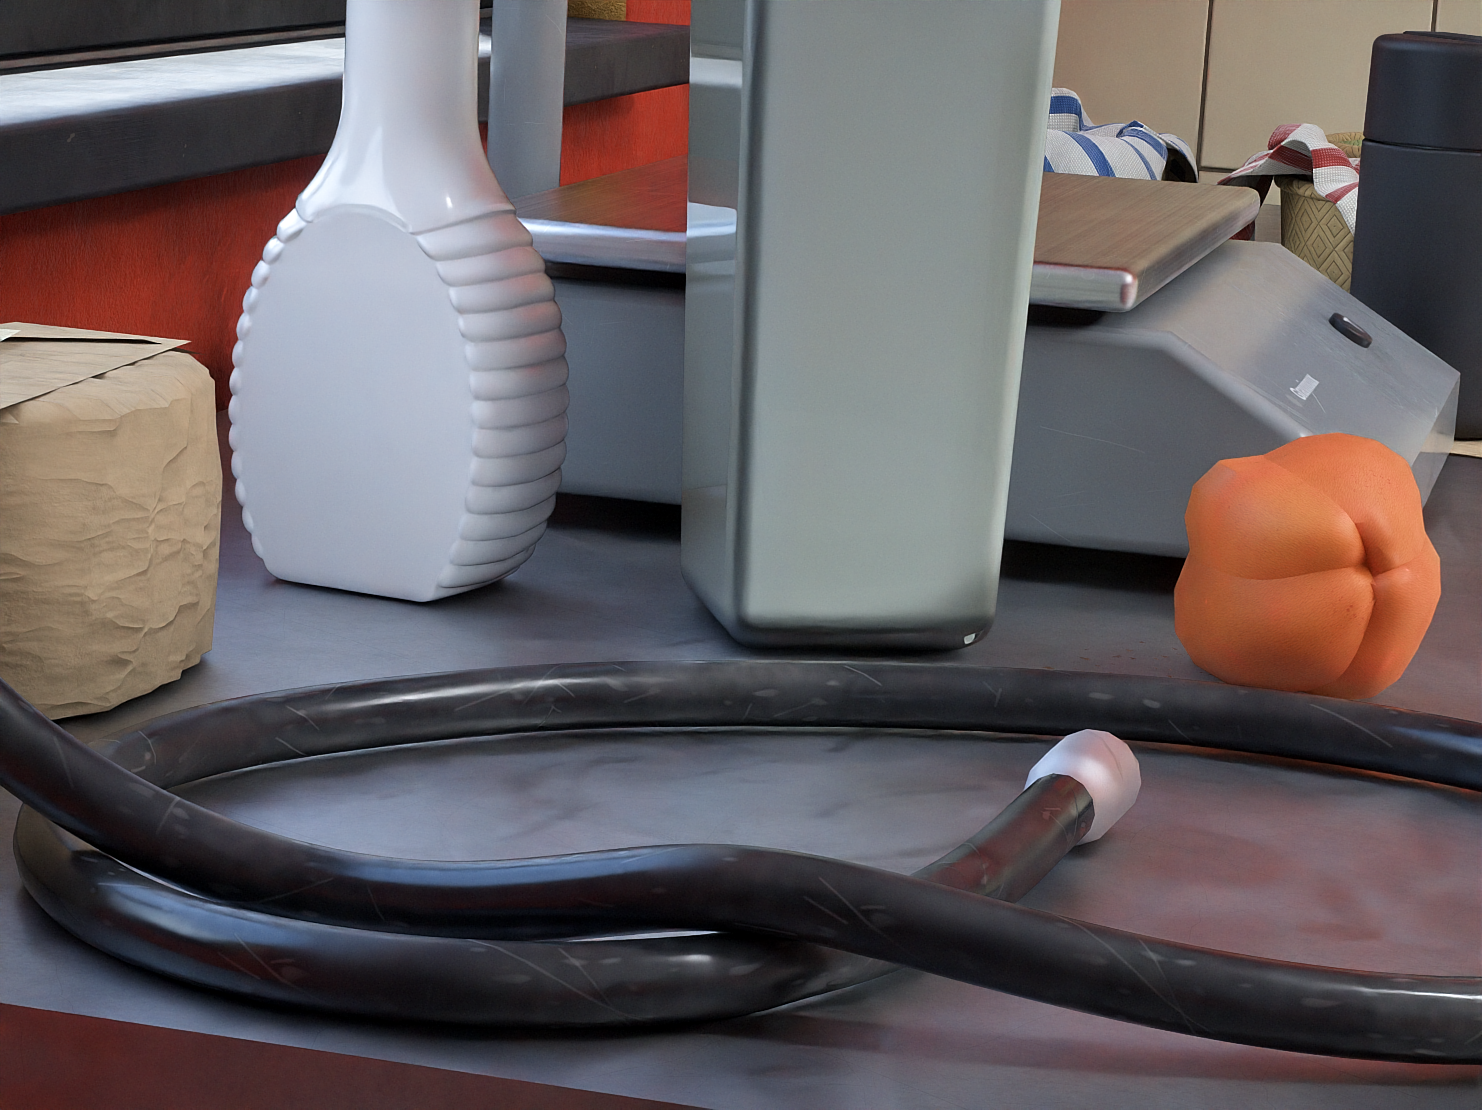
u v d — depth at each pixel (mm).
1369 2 2409
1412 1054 687
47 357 944
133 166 1197
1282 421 1106
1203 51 2446
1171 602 1119
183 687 943
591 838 824
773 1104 658
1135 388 1115
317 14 1594
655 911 696
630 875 698
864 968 715
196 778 843
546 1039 686
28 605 882
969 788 885
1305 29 2424
